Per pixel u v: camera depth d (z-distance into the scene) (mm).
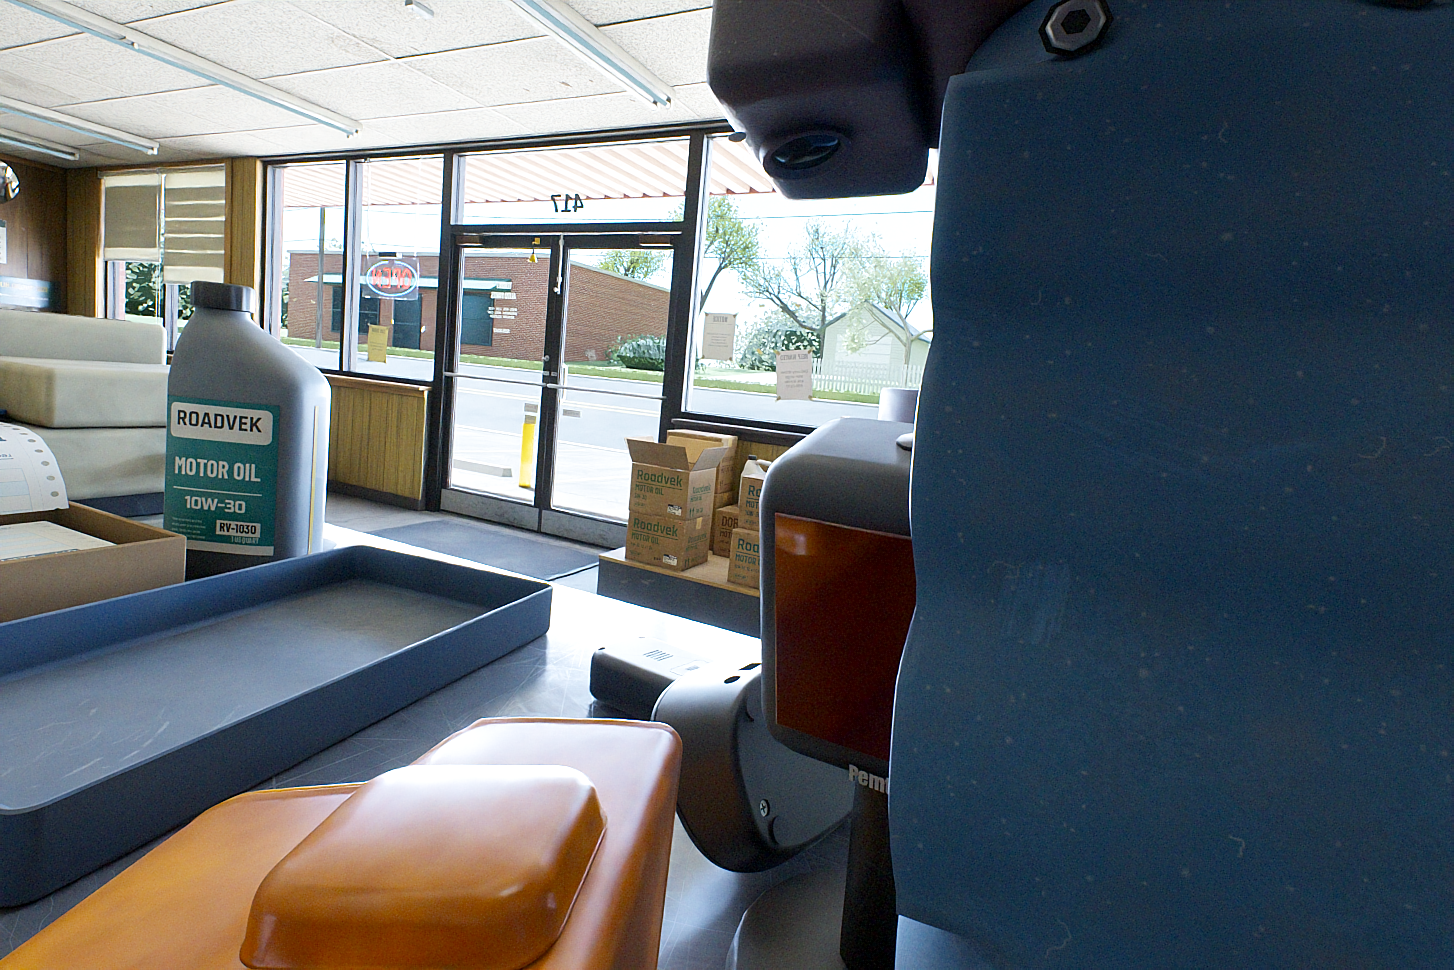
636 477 3465
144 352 766
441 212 5122
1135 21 56
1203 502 50
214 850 164
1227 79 52
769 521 201
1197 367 52
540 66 3566
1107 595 53
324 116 4562
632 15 2977
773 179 98
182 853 164
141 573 477
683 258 4225
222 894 148
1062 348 55
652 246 4360
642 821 158
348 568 562
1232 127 52
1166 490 51
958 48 70
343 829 138
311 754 333
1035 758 52
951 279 59
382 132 4938
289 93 4367
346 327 5660
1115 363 54
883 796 215
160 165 6603
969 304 58
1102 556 52
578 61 3462
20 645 382
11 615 425
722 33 78
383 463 5410
